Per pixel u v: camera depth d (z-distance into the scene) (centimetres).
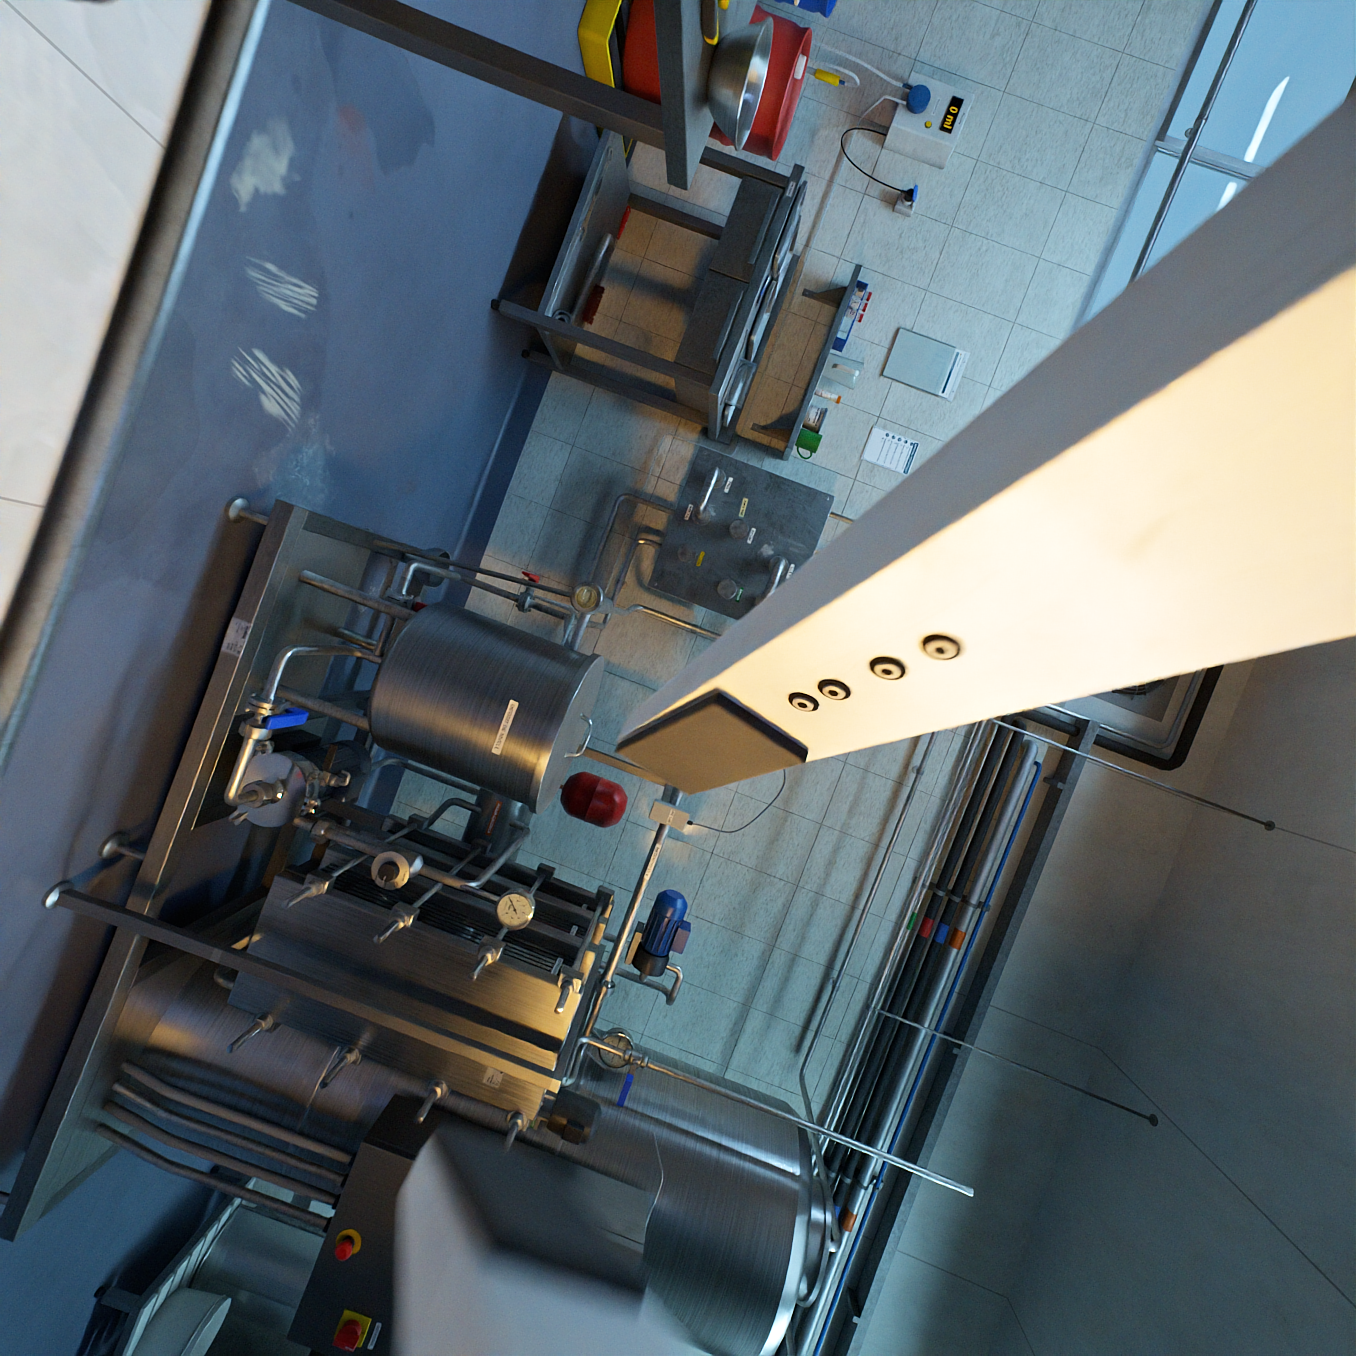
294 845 210.9
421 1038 145.7
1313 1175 197.4
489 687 153.1
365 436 193.2
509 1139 147.3
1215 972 246.5
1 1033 149.2
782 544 264.6
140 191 34.9
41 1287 199.9
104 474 36.5
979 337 279.4
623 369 282.8
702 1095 198.9
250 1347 269.2
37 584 36.5
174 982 176.5
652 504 277.5
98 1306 235.3
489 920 175.3
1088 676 5.7
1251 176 282.7
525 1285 5.3
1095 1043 284.6
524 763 153.1
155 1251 259.8
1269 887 238.5
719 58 98.0
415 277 188.5
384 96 154.3
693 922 287.1
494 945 154.6
